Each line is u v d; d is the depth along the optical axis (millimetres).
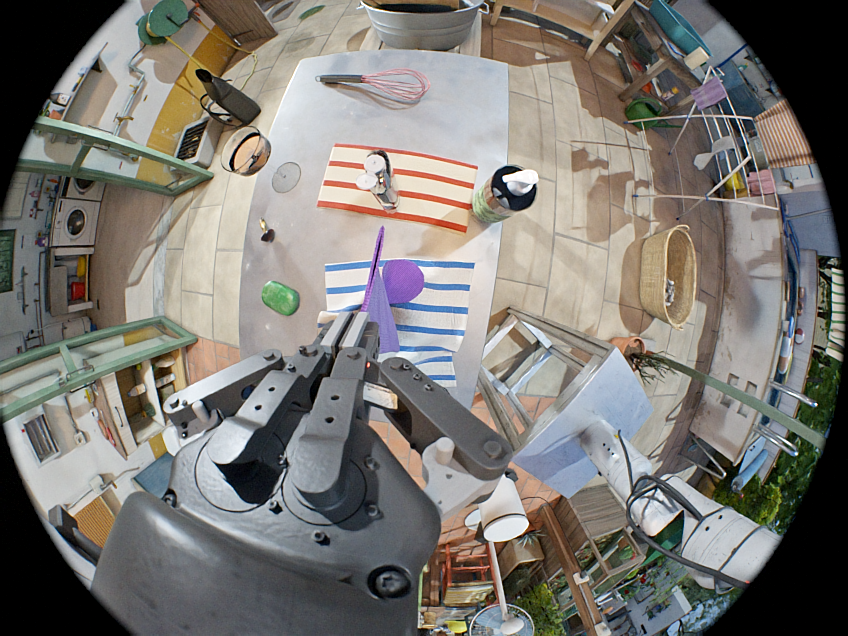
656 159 1087
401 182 462
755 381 662
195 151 1076
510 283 1288
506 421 644
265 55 1066
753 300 778
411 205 468
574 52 977
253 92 1136
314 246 488
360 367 95
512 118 1143
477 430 70
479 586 1128
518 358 1343
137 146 522
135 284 1391
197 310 1386
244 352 529
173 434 1202
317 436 59
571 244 1241
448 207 466
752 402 338
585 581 693
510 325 1180
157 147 886
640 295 1244
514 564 1289
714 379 633
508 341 1332
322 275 496
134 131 598
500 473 60
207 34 596
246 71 1092
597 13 516
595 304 1281
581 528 1100
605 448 407
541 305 1296
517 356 1341
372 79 408
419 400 81
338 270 492
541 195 1209
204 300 1373
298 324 512
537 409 1383
